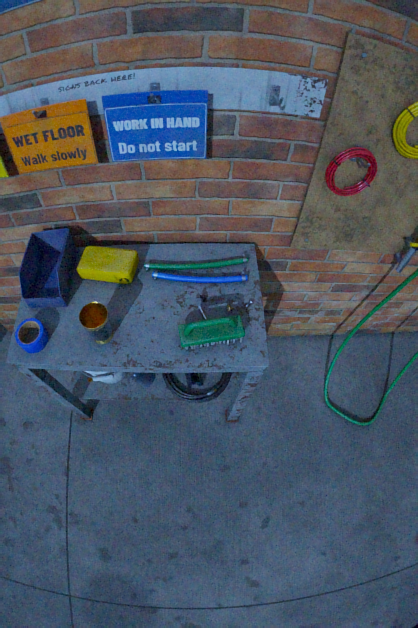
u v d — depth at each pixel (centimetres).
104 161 85.8
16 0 38.3
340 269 132.3
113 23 50.1
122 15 48.5
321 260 127.3
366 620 99.4
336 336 187.2
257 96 68.9
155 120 71.2
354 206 98.8
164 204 101.9
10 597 102.8
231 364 93.5
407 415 161.4
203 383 150.1
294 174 91.2
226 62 61.1
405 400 166.1
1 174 79.3
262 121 75.8
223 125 77.3
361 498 139.4
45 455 149.3
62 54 55.0
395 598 104.2
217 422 162.3
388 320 173.8
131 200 99.7
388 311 164.5
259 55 59.0
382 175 86.2
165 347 95.8
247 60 60.4
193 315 101.2
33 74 58.1
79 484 143.1
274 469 149.9
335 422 161.5
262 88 66.8
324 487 144.0
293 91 66.8
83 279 107.4
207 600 114.0
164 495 142.9
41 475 143.6
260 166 89.1
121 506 138.9
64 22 47.4
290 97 68.4
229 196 99.5
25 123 66.7
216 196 99.5
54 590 110.4
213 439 157.9
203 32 54.0
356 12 44.6
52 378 117.0
